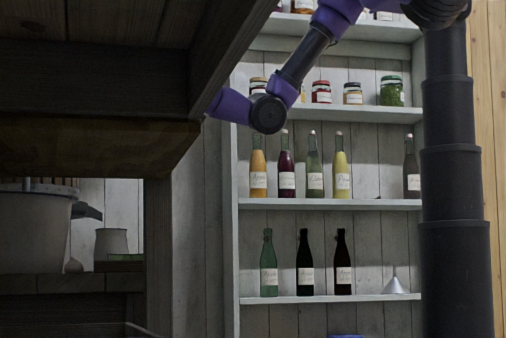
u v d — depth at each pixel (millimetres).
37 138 1111
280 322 2812
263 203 2641
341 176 2787
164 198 1553
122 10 932
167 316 1531
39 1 897
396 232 2973
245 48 781
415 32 2913
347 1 2092
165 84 1071
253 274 2803
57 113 1055
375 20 2826
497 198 3166
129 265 1710
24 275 1606
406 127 3030
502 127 3206
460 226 1680
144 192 1558
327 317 2863
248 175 2835
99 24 979
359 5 2114
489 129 3188
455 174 1704
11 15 940
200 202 2777
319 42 2129
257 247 2817
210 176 2796
